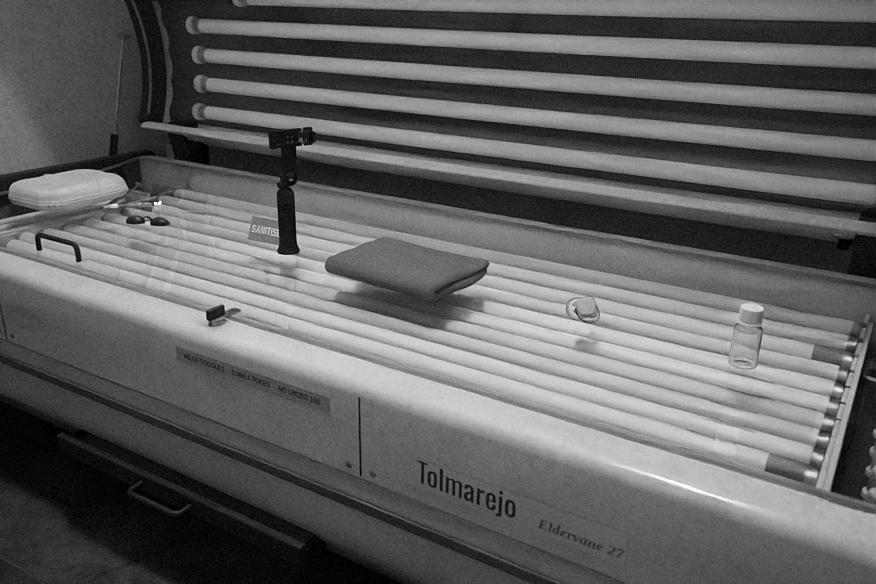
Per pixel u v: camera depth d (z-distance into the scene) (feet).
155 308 4.108
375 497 3.523
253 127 7.294
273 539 3.930
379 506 3.525
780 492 2.662
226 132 7.257
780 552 2.564
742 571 2.657
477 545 3.279
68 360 4.531
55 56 7.543
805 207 5.006
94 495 5.489
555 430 3.019
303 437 3.646
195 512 4.227
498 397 3.237
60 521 5.218
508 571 3.201
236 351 3.728
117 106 7.662
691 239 6.006
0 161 7.297
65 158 7.840
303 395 3.557
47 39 7.444
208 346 3.820
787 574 2.574
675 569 2.793
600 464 2.849
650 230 6.155
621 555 2.895
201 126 7.660
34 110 7.474
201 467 4.158
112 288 4.361
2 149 7.291
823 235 4.933
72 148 7.882
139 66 8.348
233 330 3.856
